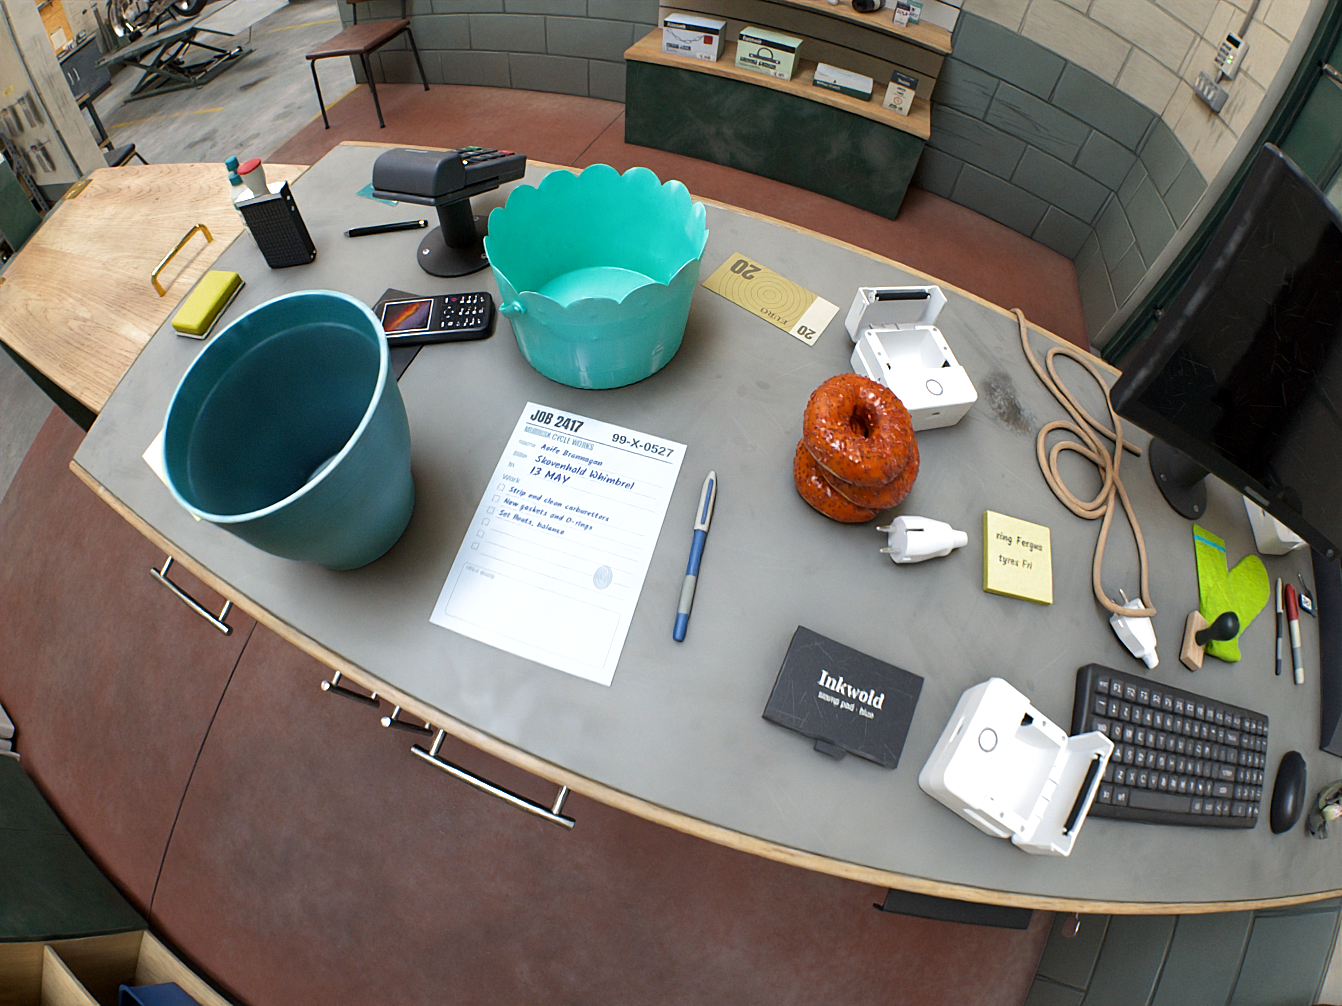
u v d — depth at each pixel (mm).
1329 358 242
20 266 664
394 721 619
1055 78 1505
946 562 469
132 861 939
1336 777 335
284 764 1146
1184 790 349
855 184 2040
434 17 2172
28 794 817
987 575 456
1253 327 280
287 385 413
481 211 641
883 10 1542
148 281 601
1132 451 535
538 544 459
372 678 405
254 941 922
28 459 1453
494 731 395
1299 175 175
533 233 523
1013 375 571
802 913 1074
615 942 1036
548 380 530
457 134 2285
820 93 1763
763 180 2168
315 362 411
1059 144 1738
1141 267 1549
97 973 571
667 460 497
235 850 1025
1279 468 341
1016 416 544
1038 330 610
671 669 422
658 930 1053
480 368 533
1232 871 315
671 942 1041
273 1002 850
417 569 445
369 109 2457
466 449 495
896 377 497
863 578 460
